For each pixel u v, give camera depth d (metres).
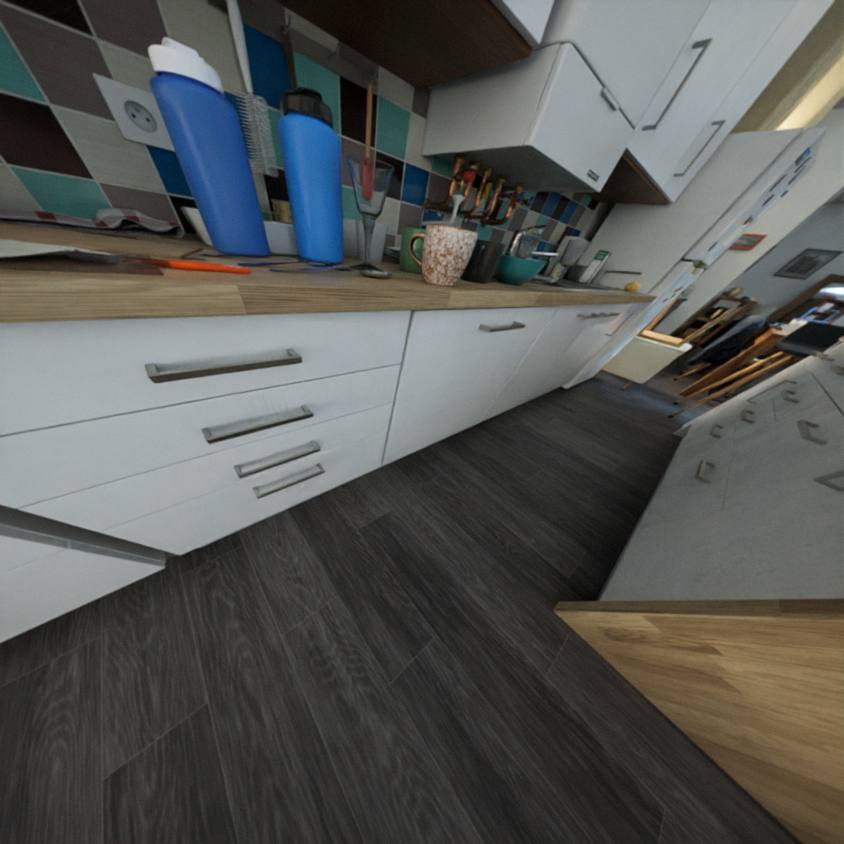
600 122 0.587
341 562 0.749
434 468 1.117
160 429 0.337
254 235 0.389
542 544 0.889
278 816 0.418
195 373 0.278
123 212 0.418
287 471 0.592
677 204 1.170
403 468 1.091
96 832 0.387
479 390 0.914
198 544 0.611
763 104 1.224
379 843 0.411
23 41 0.350
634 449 1.466
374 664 0.582
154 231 0.456
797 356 1.400
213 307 0.254
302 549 0.764
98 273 0.211
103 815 0.399
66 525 0.416
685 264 1.232
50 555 0.390
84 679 0.505
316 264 0.452
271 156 0.557
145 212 0.517
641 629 0.519
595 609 0.603
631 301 1.109
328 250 0.457
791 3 0.676
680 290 1.548
